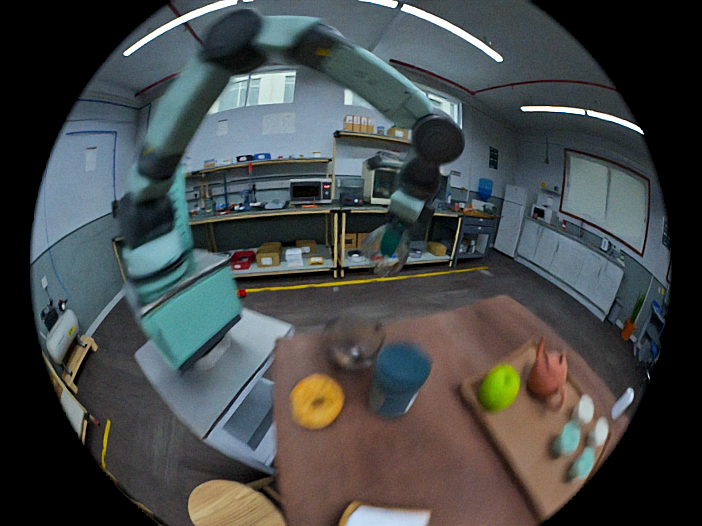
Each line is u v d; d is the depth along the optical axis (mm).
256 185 2169
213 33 73
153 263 248
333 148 2179
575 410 124
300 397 263
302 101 1858
